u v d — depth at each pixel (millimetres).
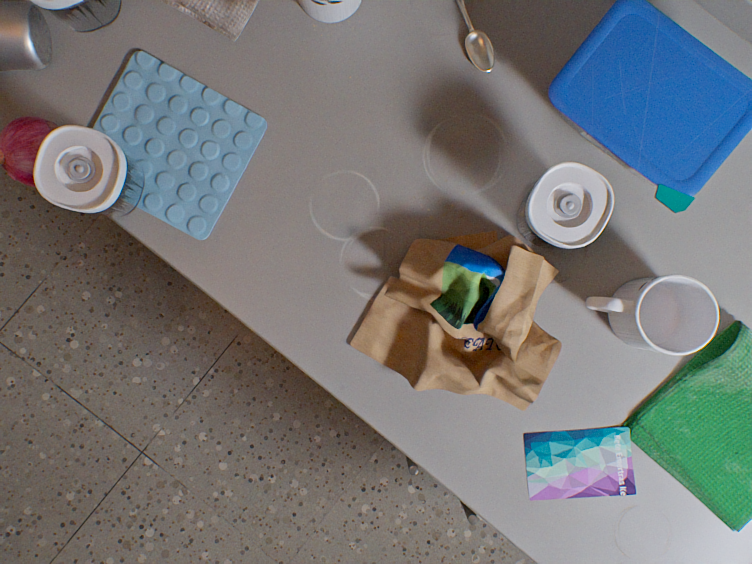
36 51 882
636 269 926
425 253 889
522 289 863
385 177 930
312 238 927
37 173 821
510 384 867
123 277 1826
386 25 936
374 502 1809
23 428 1814
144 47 935
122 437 1814
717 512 914
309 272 926
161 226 928
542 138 931
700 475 911
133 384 1818
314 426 1815
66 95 933
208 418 1815
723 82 840
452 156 931
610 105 839
